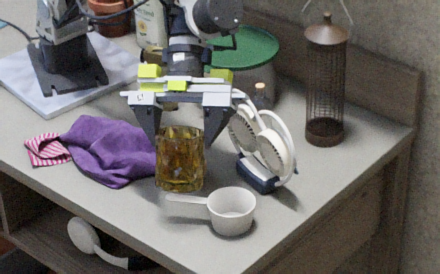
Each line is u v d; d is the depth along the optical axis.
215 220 1.455
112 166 1.602
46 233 1.878
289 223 1.477
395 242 1.813
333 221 1.641
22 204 1.876
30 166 1.661
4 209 1.845
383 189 1.741
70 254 1.821
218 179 1.584
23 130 1.755
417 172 1.746
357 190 1.665
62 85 1.824
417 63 1.627
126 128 1.627
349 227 1.697
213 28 1.393
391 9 1.613
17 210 1.872
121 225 1.510
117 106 1.793
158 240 1.473
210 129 1.430
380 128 1.663
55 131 1.743
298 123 1.697
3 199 1.833
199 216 1.511
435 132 1.669
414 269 1.868
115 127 1.628
